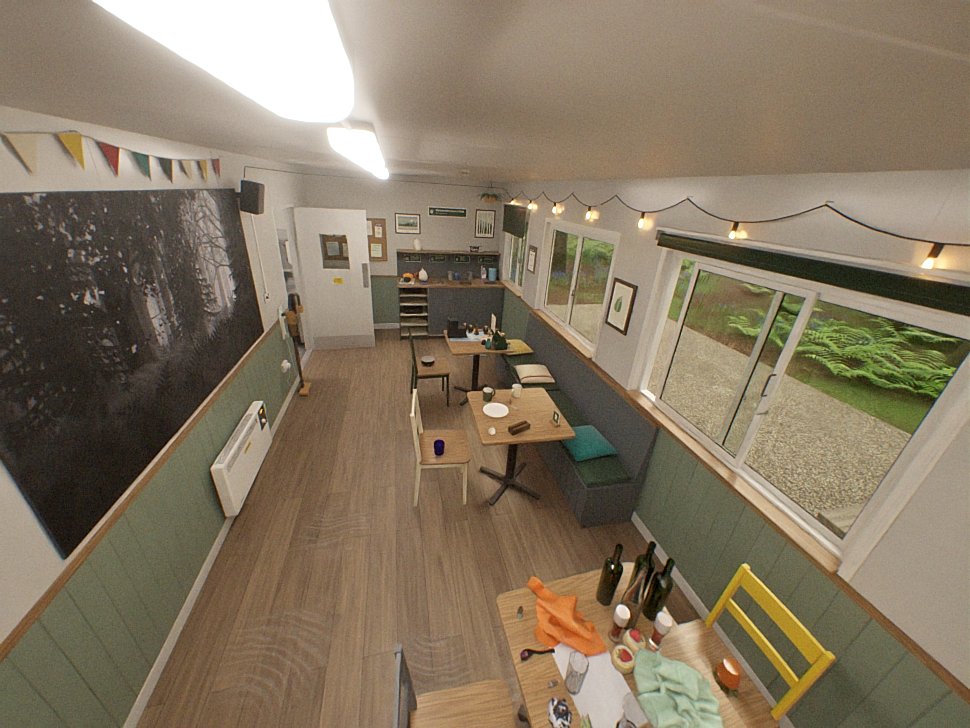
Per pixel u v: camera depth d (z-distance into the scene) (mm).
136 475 1690
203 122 1251
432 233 5880
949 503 1191
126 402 1648
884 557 1359
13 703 1138
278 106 438
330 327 5277
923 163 1069
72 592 1353
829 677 1551
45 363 1278
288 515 2704
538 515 2849
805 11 309
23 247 1219
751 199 1805
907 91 483
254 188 2878
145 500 1753
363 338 5477
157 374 1866
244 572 2295
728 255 1872
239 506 2504
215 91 764
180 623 1978
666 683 1238
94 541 1455
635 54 423
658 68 462
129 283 1697
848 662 1481
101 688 1461
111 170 1633
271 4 201
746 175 1823
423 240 5892
